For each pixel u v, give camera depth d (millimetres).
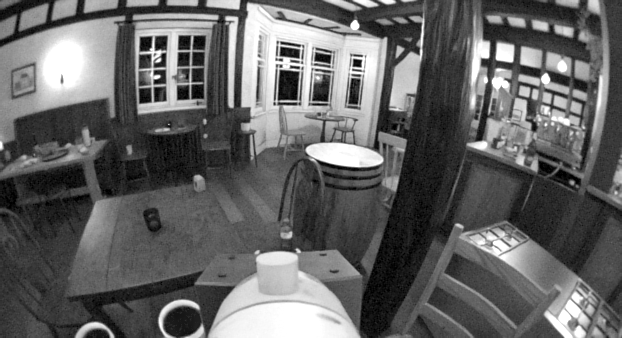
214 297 119
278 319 69
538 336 440
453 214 2040
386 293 982
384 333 1141
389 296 967
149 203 964
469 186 1882
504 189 1573
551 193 1213
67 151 1513
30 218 1212
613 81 546
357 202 1291
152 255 660
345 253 1413
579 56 1411
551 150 1919
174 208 961
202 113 3108
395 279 928
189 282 685
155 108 2721
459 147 710
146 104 2636
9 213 388
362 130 5339
